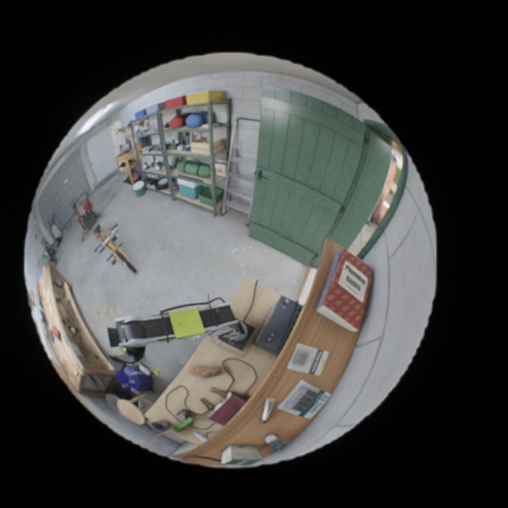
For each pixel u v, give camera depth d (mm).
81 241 2386
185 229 2441
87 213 2549
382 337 198
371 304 327
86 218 2453
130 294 1885
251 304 950
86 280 1940
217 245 2289
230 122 1567
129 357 372
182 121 1521
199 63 302
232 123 1578
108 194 3192
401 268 218
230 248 2264
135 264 2121
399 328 144
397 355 97
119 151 3537
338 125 666
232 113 1442
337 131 724
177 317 403
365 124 434
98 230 1691
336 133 756
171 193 2706
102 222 2626
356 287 348
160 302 1856
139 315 1750
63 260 2131
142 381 1071
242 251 2241
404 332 115
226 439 182
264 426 207
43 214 1523
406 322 124
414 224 157
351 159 853
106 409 538
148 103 1511
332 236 1580
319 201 1362
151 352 1526
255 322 894
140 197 2946
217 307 455
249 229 2257
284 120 935
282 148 1182
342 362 282
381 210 2440
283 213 1752
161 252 2227
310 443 77
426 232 84
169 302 1862
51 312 717
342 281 358
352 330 303
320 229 1604
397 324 159
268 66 376
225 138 1822
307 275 2054
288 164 1281
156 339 353
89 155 2341
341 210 1308
